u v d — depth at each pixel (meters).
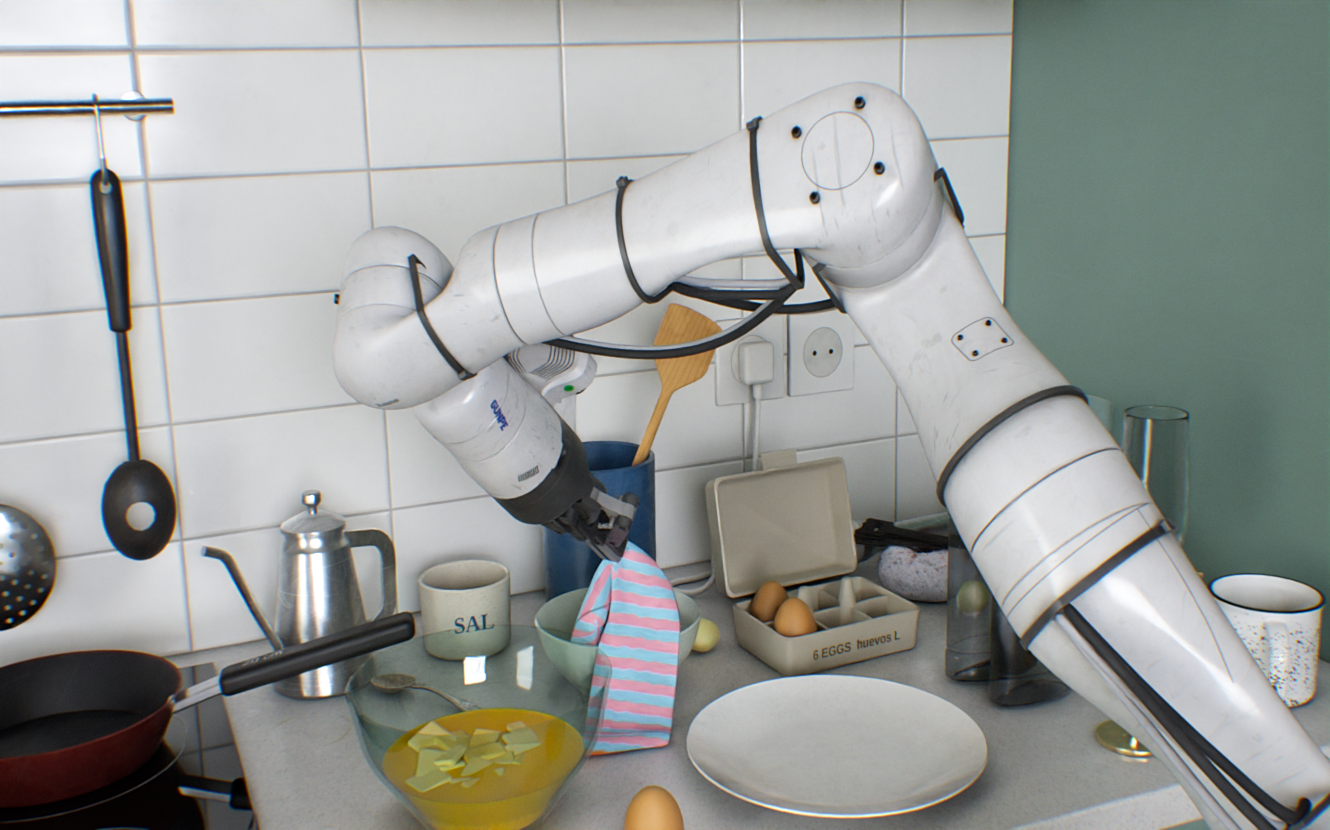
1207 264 1.382
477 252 0.869
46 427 1.292
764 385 1.567
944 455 0.763
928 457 0.787
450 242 1.407
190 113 1.292
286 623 1.267
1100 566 0.693
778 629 1.287
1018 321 1.663
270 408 1.367
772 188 0.789
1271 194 1.303
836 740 1.149
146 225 1.294
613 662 1.184
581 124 1.439
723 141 0.817
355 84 1.345
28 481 1.294
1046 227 1.600
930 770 1.093
